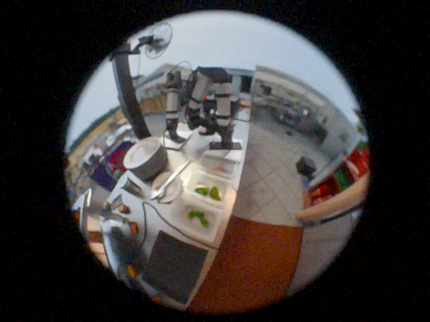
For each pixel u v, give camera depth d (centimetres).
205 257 18.3
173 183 36.2
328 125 229.6
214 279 42.5
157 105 373.2
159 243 18.9
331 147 174.7
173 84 34.1
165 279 8.9
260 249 67.6
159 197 29.4
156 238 20.1
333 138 148.3
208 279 42.2
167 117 46.1
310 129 264.6
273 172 147.6
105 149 62.0
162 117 342.7
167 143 53.7
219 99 31.0
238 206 109.6
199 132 65.8
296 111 252.7
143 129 45.3
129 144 105.5
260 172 147.6
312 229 51.8
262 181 135.3
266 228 85.8
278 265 44.7
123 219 20.9
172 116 45.3
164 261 14.5
